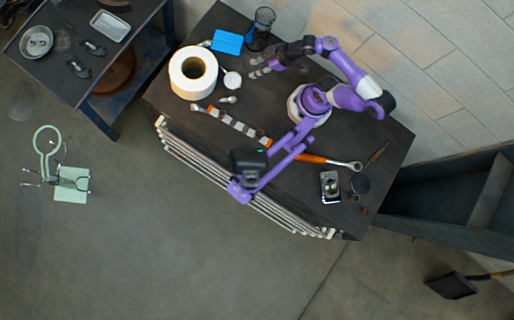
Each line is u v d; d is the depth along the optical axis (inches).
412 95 54.35
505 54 35.73
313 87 45.45
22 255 80.31
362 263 92.79
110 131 79.05
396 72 52.13
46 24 57.24
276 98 53.69
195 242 87.37
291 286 89.40
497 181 47.39
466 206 54.07
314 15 52.40
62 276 81.35
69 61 56.50
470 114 48.73
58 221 82.90
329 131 54.28
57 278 81.08
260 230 90.02
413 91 53.34
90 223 84.11
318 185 53.02
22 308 78.51
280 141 40.88
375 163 54.78
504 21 32.28
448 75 45.28
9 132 83.38
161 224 86.71
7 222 80.66
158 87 51.35
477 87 43.32
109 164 86.54
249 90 53.24
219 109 52.25
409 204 72.34
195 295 85.75
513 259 41.54
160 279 85.01
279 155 52.71
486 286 97.79
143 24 59.26
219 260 87.67
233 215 89.52
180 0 72.14
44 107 85.59
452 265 96.73
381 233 94.56
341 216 52.97
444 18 37.69
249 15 62.81
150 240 85.83
